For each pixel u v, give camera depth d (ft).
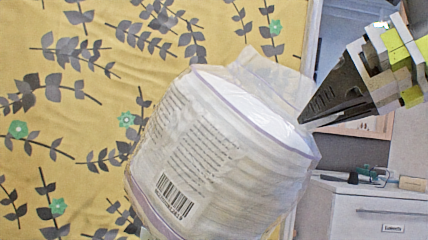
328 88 1.312
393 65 1.185
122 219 2.919
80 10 2.754
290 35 3.183
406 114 7.637
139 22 2.871
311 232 6.186
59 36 2.726
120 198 2.908
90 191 2.852
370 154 7.505
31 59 2.701
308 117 1.373
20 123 2.709
